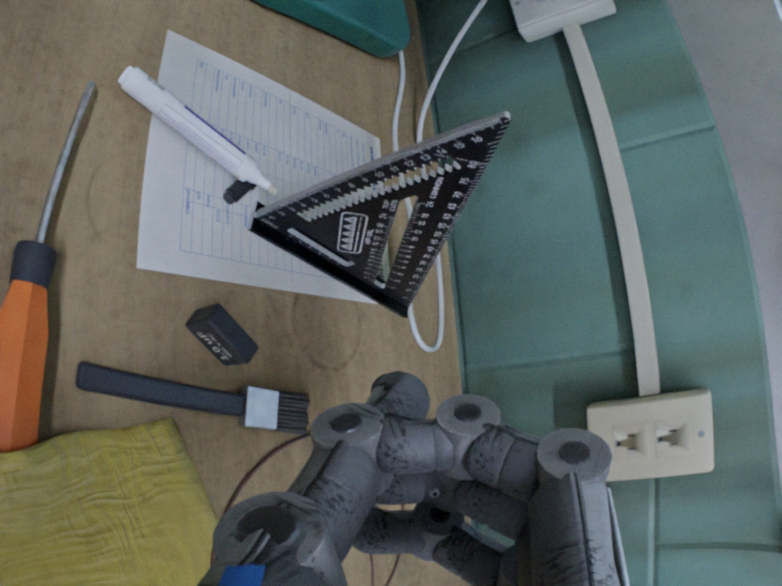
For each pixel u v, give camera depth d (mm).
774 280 336
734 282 357
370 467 101
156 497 217
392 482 116
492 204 518
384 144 467
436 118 579
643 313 394
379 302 406
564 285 460
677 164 399
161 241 252
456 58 568
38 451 156
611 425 377
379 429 107
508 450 98
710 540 334
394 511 128
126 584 187
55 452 168
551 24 464
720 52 375
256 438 282
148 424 224
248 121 321
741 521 320
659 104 412
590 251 447
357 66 453
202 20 296
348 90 432
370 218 299
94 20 225
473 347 512
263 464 282
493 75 533
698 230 383
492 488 111
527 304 481
